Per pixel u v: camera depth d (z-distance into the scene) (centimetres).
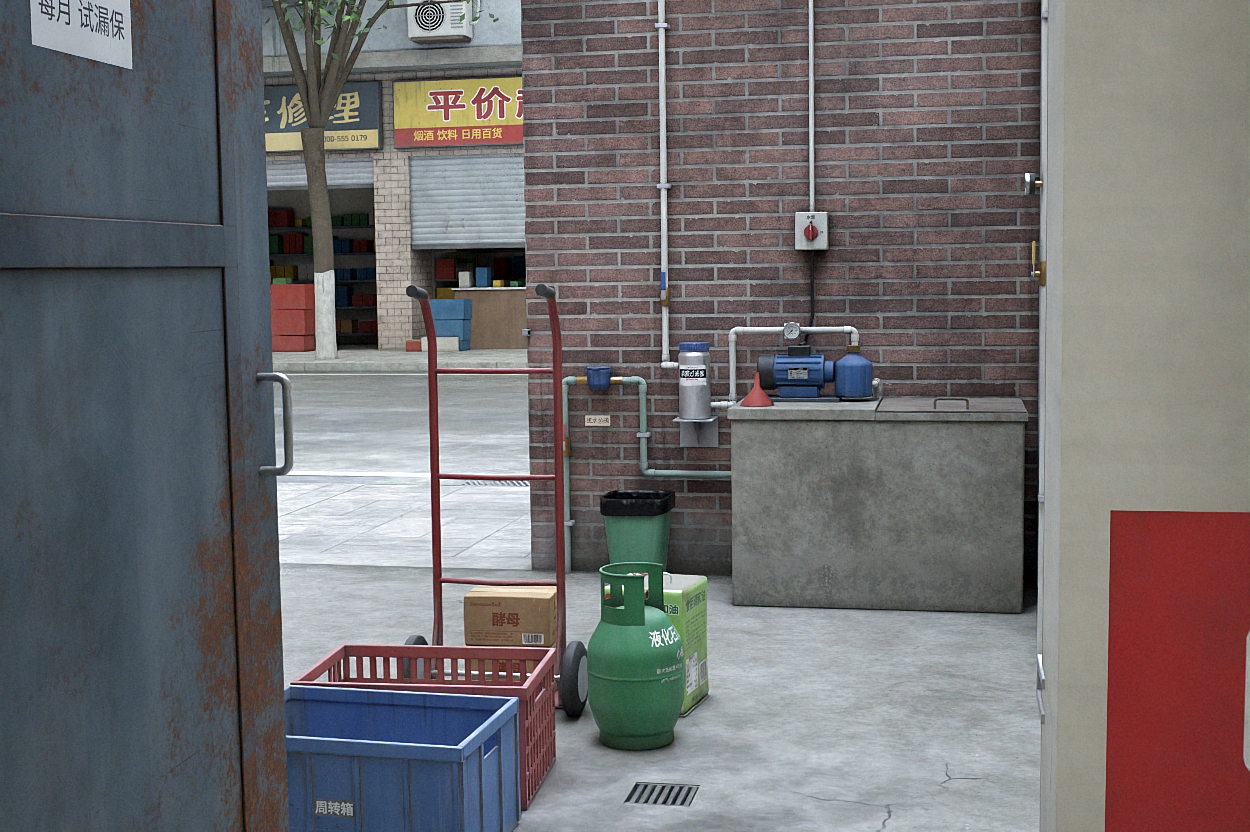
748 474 551.3
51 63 151.0
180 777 178.7
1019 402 564.2
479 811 314.8
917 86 581.3
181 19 178.6
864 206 589.2
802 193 593.4
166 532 175.4
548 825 339.2
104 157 161.4
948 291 585.8
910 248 587.2
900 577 543.9
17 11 145.0
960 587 540.0
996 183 578.8
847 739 397.8
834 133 589.0
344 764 309.0
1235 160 78.0
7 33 143.4
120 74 164.6
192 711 181.8
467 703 339.5
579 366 616.9
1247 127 77.8
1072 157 79.6
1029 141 575.1
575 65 606.4
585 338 615.4
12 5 144.2
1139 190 79.1
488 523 745.7
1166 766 81.3
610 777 370.8
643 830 335.4
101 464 160.9
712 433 608.1
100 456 160.7
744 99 594.6
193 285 182.1
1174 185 78.7
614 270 610.6
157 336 173.2
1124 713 81.5
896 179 585.9
